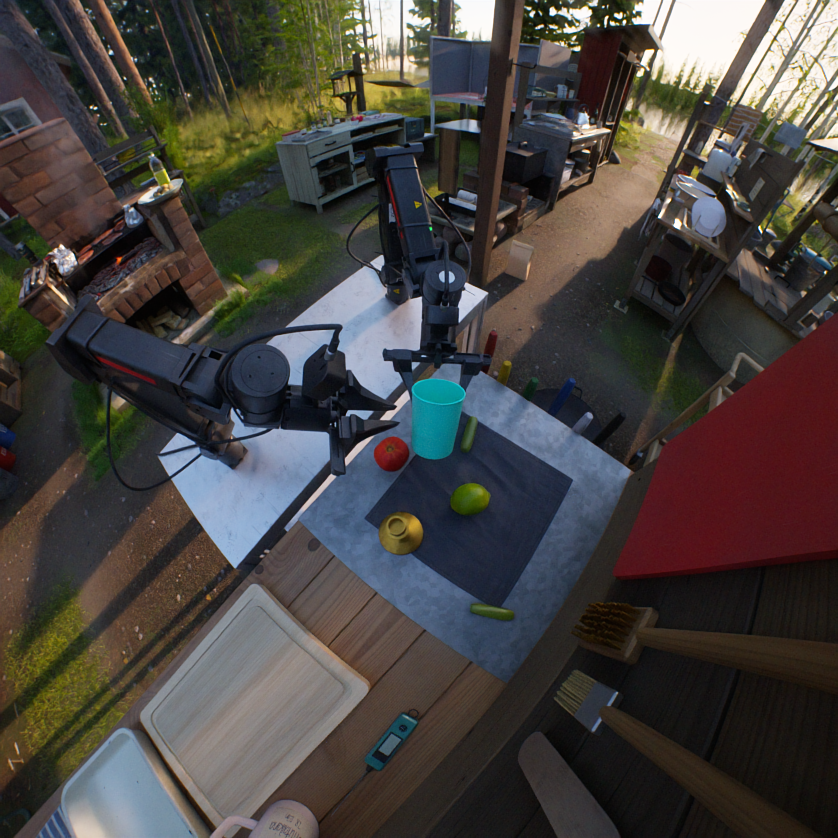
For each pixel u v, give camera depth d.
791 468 0.154
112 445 1.531
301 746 0.330
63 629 0.933
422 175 3.347
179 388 0.294
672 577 0.261
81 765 0.255
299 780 0.306
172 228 1.429
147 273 1.454
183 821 0.225
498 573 0.509
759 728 0.083
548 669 0.345
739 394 0.276
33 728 0.657
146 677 0.900
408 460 0.619
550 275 2.263
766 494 0.169
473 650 0.442
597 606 0.308
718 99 2.551
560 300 2.112
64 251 1.116
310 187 2.579
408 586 0.501
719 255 1.285
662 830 0.081
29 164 0.805
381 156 0.423
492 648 0.442
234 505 0.541
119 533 1.257
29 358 2.041
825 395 0.145
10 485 1.267
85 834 0.189
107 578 1.119
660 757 0.100
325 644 0.444
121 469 1.455
